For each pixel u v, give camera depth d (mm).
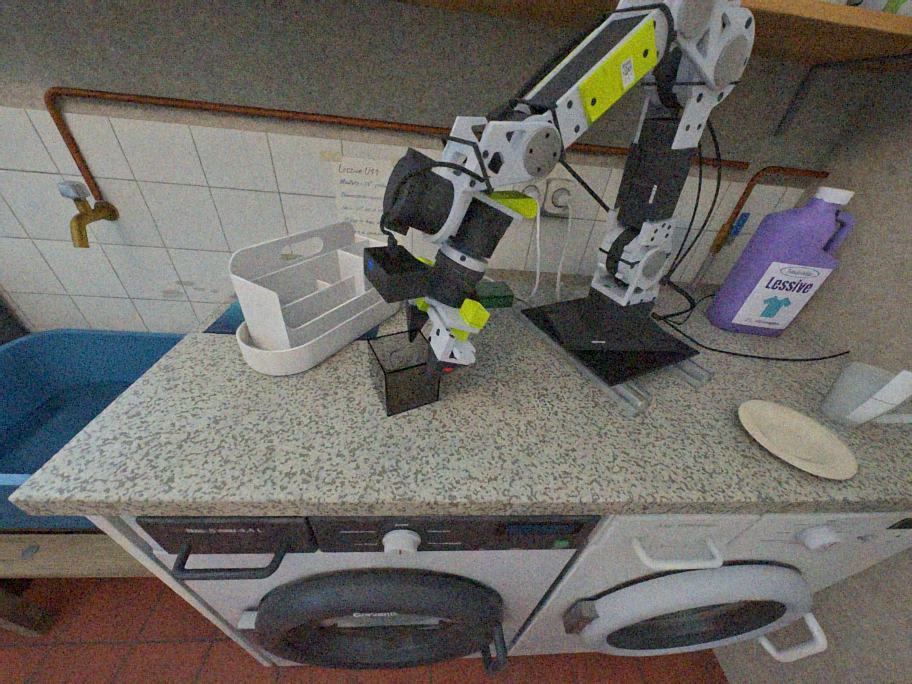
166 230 766
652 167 415
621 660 932
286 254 818
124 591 950
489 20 584
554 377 530
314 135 673
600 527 465
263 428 398
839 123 706
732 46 325
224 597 534
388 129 663
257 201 739
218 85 618
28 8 545
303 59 602
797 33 479
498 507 361
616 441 434
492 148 288
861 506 407
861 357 667
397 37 591
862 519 469
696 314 769
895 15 423
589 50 321
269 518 389
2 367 760
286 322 465
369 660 687
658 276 505
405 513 358
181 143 666
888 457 457
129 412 398
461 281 363
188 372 462
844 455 431
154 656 849
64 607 908
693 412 494
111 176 694
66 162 675
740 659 885
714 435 460
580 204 778
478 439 416
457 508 357
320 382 471
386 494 346
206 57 594
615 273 507
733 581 529
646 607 554
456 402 465
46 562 636
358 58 606
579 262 866
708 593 527
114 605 922
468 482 366
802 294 650
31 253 781
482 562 499
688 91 351
